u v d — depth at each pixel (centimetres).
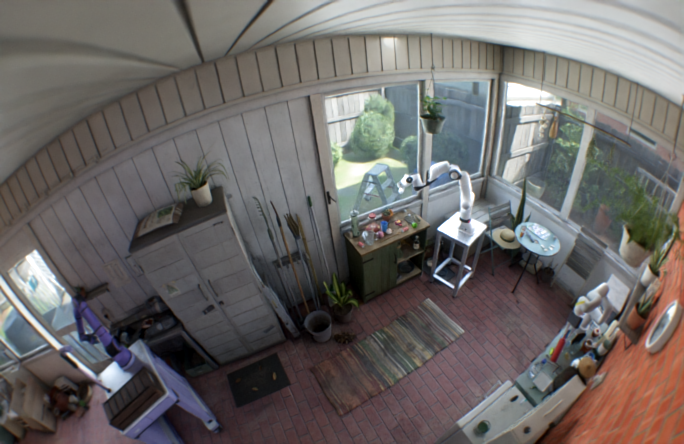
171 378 195.6
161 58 58.1
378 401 224.7
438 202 337.0
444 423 198.0
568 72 174.3
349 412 219.5
